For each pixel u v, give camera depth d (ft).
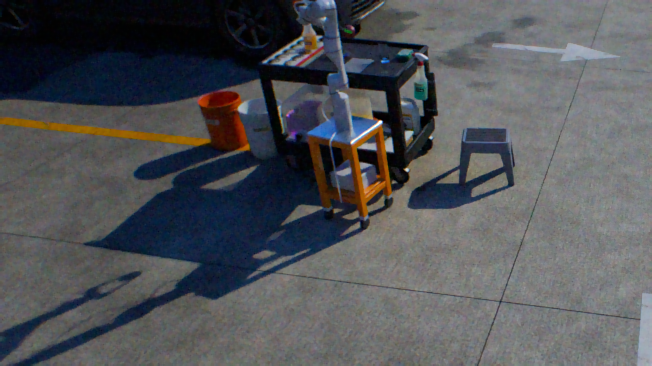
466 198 14.048
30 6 20.340
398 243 12.557
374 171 13.015
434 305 11.109
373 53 14.070
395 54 14.092
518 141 16.457
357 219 13.178
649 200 14.342
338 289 11.346
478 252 12.431
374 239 12.631
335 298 11.146
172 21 20.169
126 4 19.970
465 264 12.100
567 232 13.140
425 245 12.543
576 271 12.076
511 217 13.506
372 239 12.628
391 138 14.401
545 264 12.211
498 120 17.439
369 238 12.651
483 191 14.327
